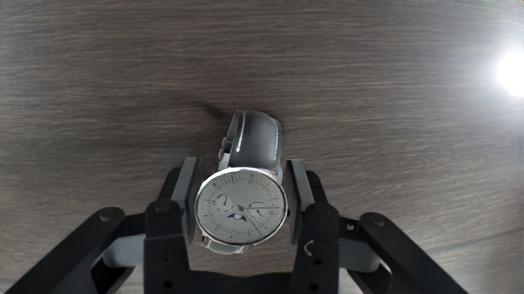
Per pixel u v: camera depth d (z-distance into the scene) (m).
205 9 0.148
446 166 0.197
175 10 0.146
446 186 0.203
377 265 0.111
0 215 0.174
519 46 0.171
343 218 0.118
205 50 0.155
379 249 0.099
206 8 0.148
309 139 0.179
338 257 0.086
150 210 0.109
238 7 0.149
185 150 0.173
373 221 0.107
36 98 0.152
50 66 0.147
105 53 0.149
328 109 0.174
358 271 0.113
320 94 0.170
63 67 0.149
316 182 0.141
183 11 0.147
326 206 0.114
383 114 0.178
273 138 0.131
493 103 0.184
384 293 0.103
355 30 0.159
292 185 0.133
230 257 0.203
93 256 0.090
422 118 0.182
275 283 0.085
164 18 0.147
